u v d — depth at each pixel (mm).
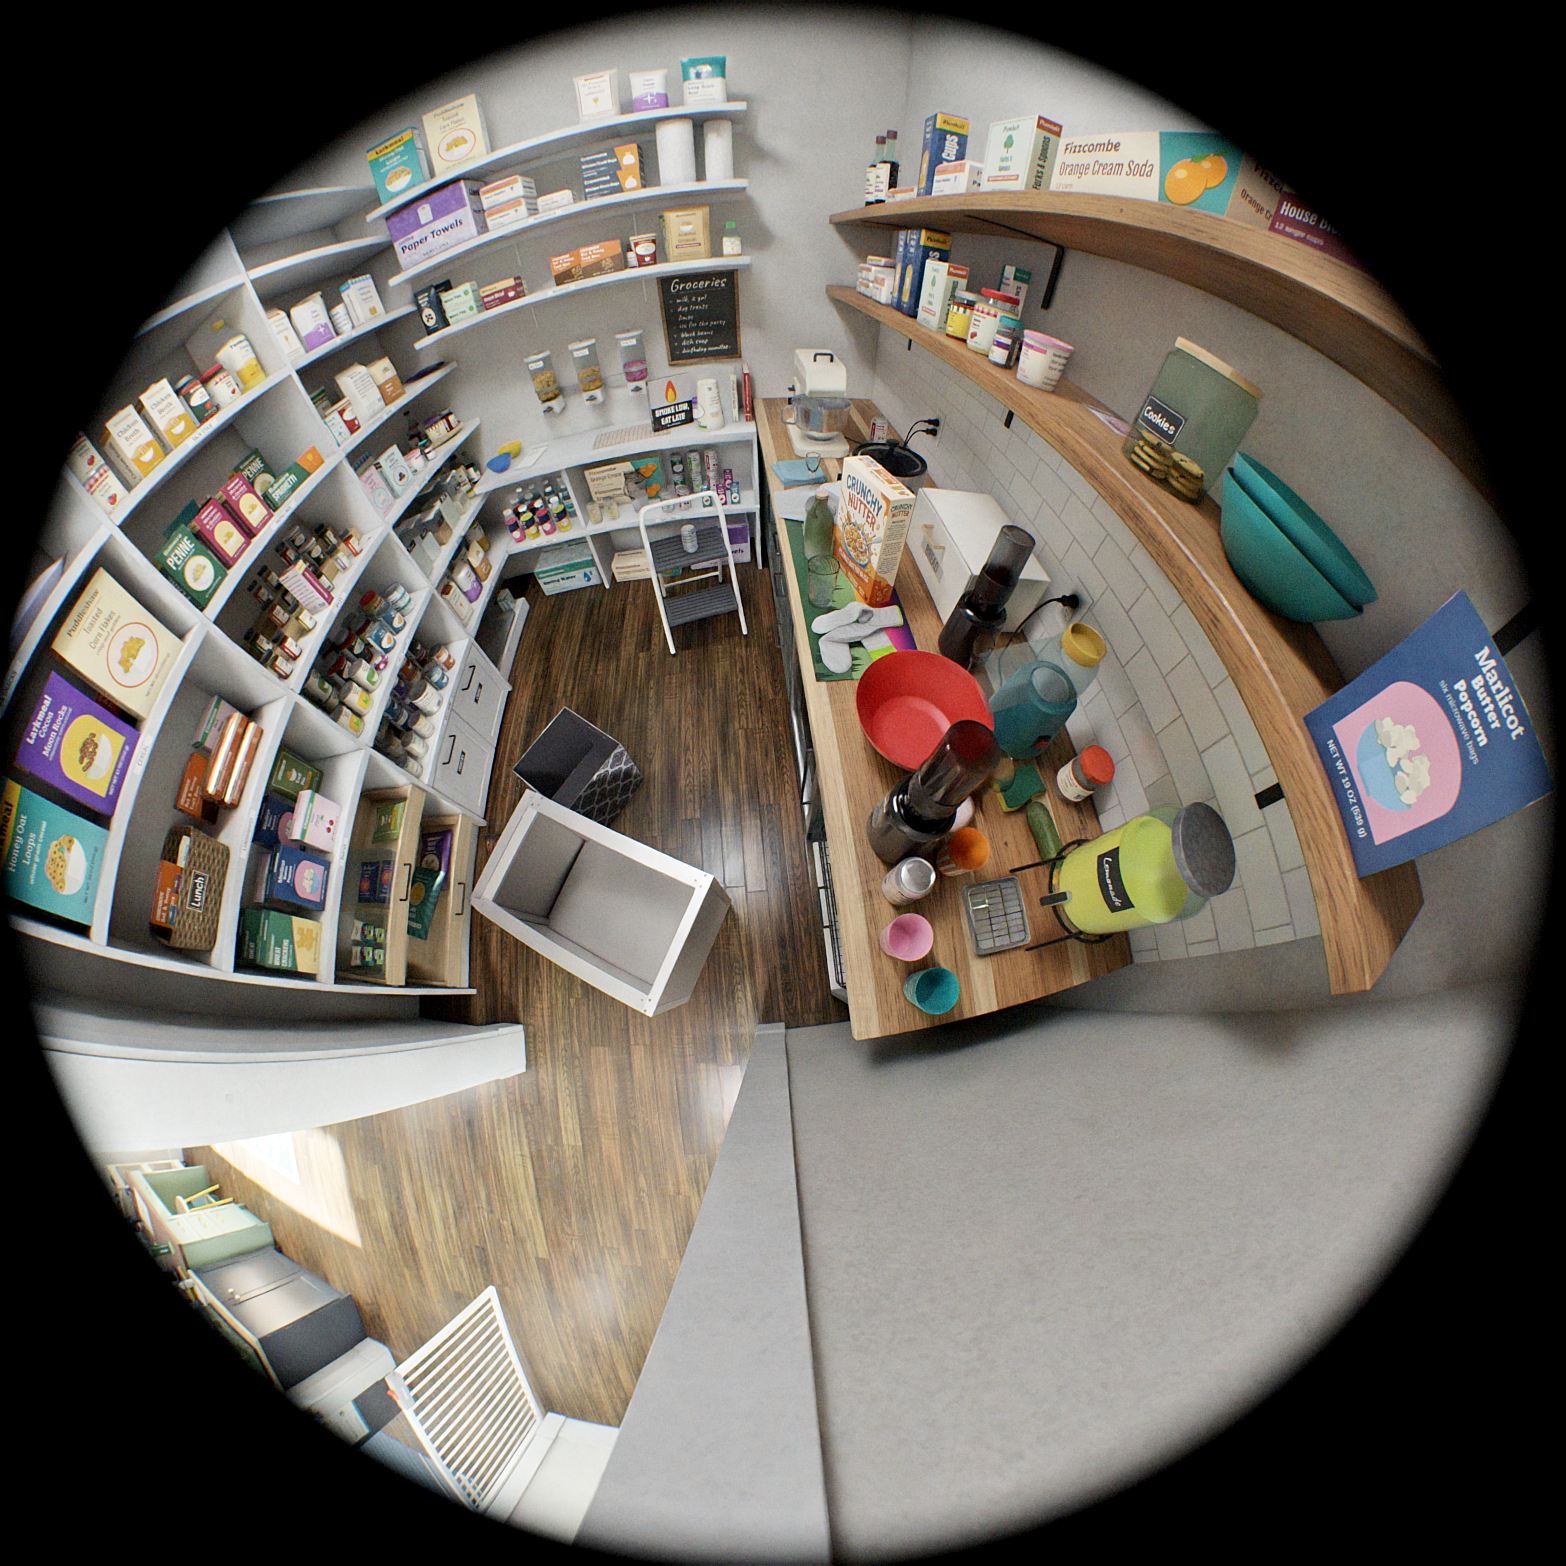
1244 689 253
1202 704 490
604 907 1474
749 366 1481
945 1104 509
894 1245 218
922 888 624
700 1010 1453
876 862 760
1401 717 104
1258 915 385
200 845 424
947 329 584
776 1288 168
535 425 1543
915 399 1236
